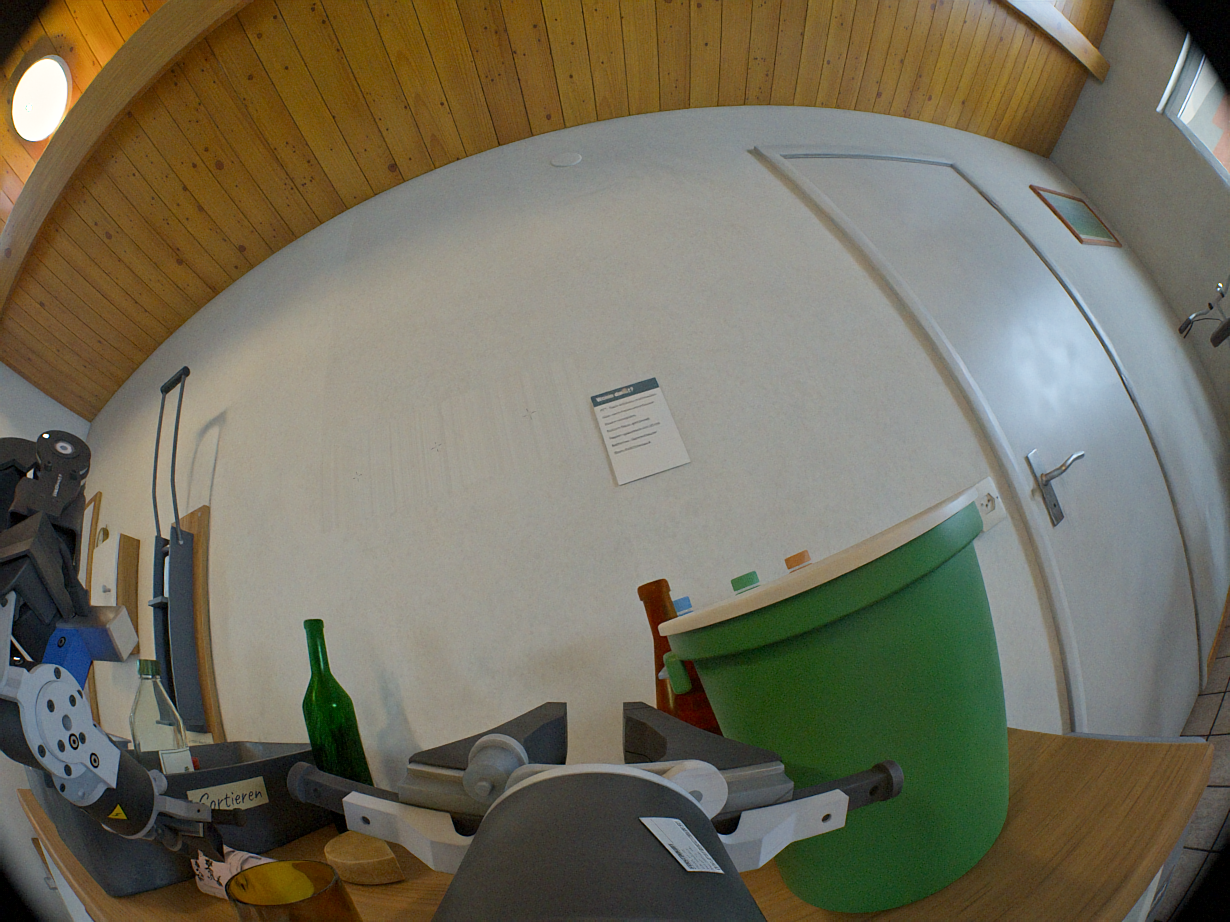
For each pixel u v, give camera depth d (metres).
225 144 0.576
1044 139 0.933
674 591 0.512
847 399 0.584
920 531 0.125
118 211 0.470
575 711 0.467
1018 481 0.481
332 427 0.665
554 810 0.055
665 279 0.704
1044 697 0.352
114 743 0.076
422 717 0.474
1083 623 0.375
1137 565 0.368
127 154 0.361
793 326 0.642
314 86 0.589
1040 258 0.697
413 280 0.785
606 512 0.559
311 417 0.682
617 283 0.710
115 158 0.335
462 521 0.574
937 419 0.554
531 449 0.604
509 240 0.794
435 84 0.744
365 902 0.176
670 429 0.591
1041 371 0.565
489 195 0.881
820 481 0.542
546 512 0.567
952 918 0.058
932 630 0.123
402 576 0.552
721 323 0.656
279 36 0.404
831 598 0.133
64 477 0.112
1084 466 0.476
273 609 0.547
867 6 0.587
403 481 0.607
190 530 0.604
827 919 0.104
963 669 0.117
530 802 0.059
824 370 0.606
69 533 0.110
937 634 0.123
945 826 0.093
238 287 0.956
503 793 0.071
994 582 0.446
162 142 0.426
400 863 0.258
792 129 0.935
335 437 0.656
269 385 0.738
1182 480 0.373
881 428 0.560
